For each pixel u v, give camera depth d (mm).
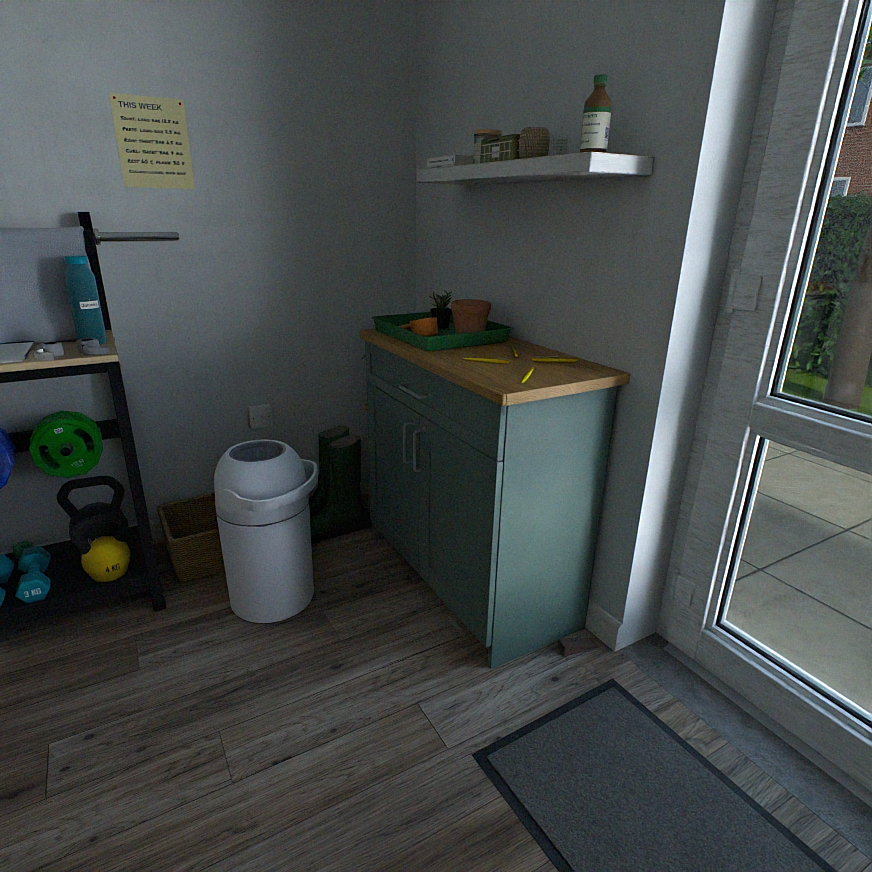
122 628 1776
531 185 1713
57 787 1289
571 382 1414
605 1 1380
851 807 1275
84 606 1737
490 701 1535
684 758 1377
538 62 1604
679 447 1544
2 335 1594
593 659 1685
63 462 1807
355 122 2105
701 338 1441
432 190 2196
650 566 1663
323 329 2299
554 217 1651
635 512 1571
